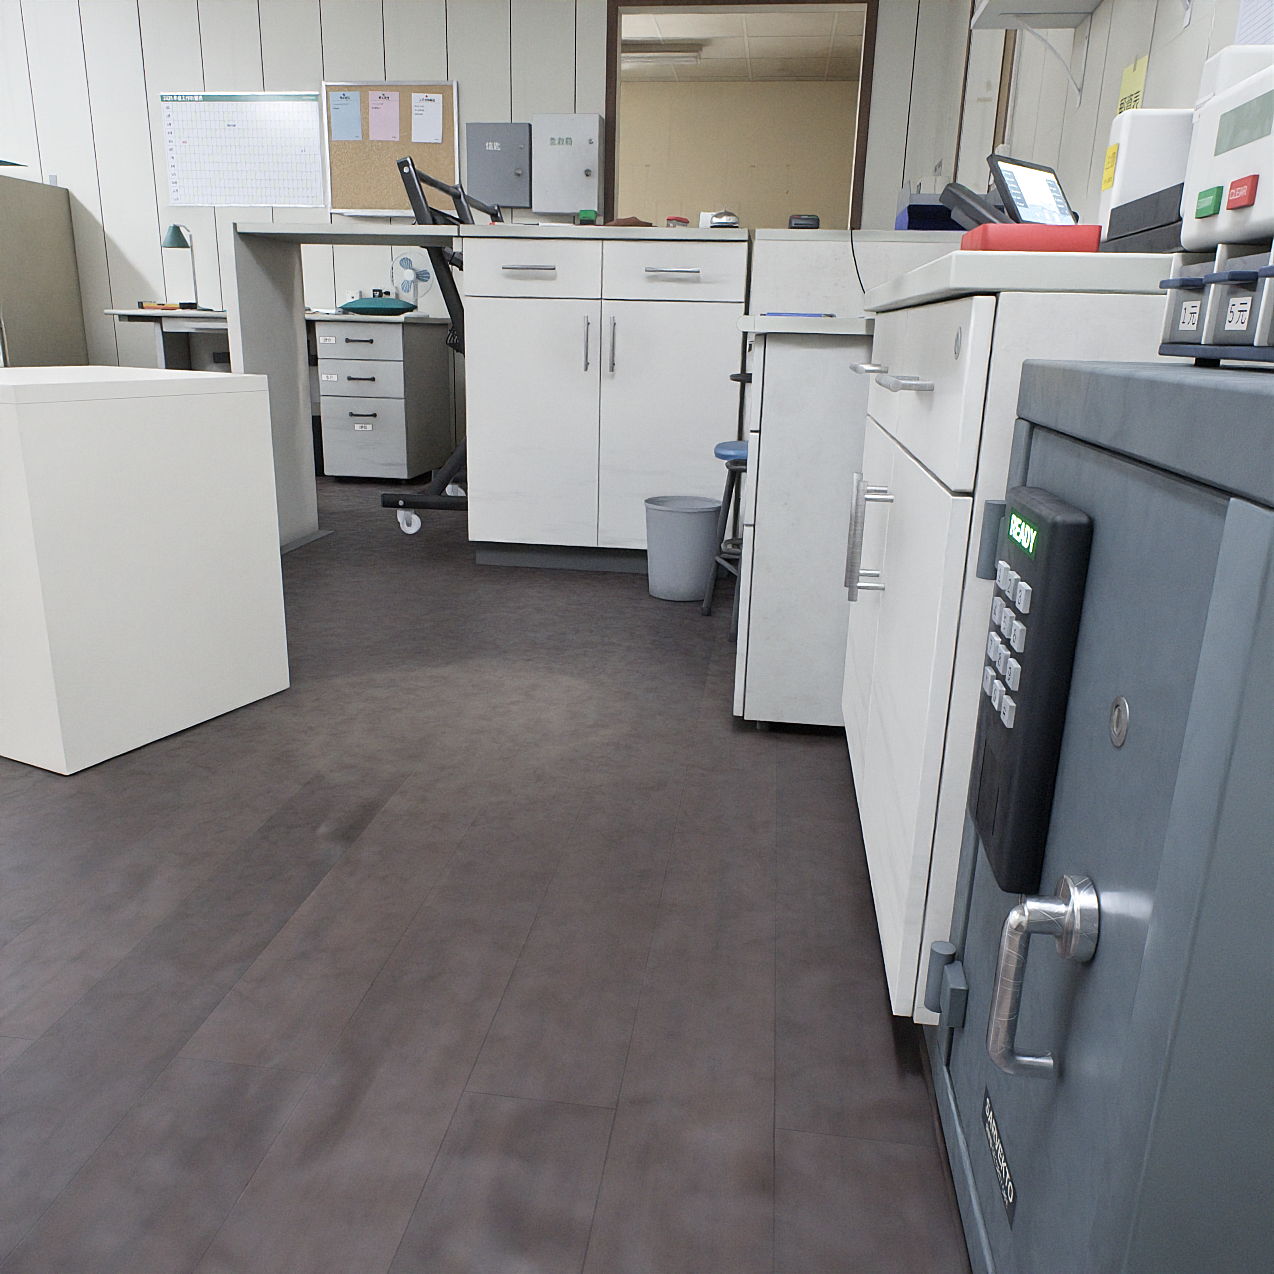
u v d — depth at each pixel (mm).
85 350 5454
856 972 1218
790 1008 1150
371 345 4588
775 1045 1090
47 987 1154
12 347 4933
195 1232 850
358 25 4858
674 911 1336
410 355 4668
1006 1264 714
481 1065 1050
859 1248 851
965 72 3927
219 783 1670
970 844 894
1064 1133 608
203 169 5135
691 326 2909
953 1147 887
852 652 1688
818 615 1844
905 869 986
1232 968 446
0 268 4826
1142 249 925
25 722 1692
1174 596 495
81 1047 1061
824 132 8680
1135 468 559
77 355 5394
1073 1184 587
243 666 1984
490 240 2918
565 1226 864
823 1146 956
